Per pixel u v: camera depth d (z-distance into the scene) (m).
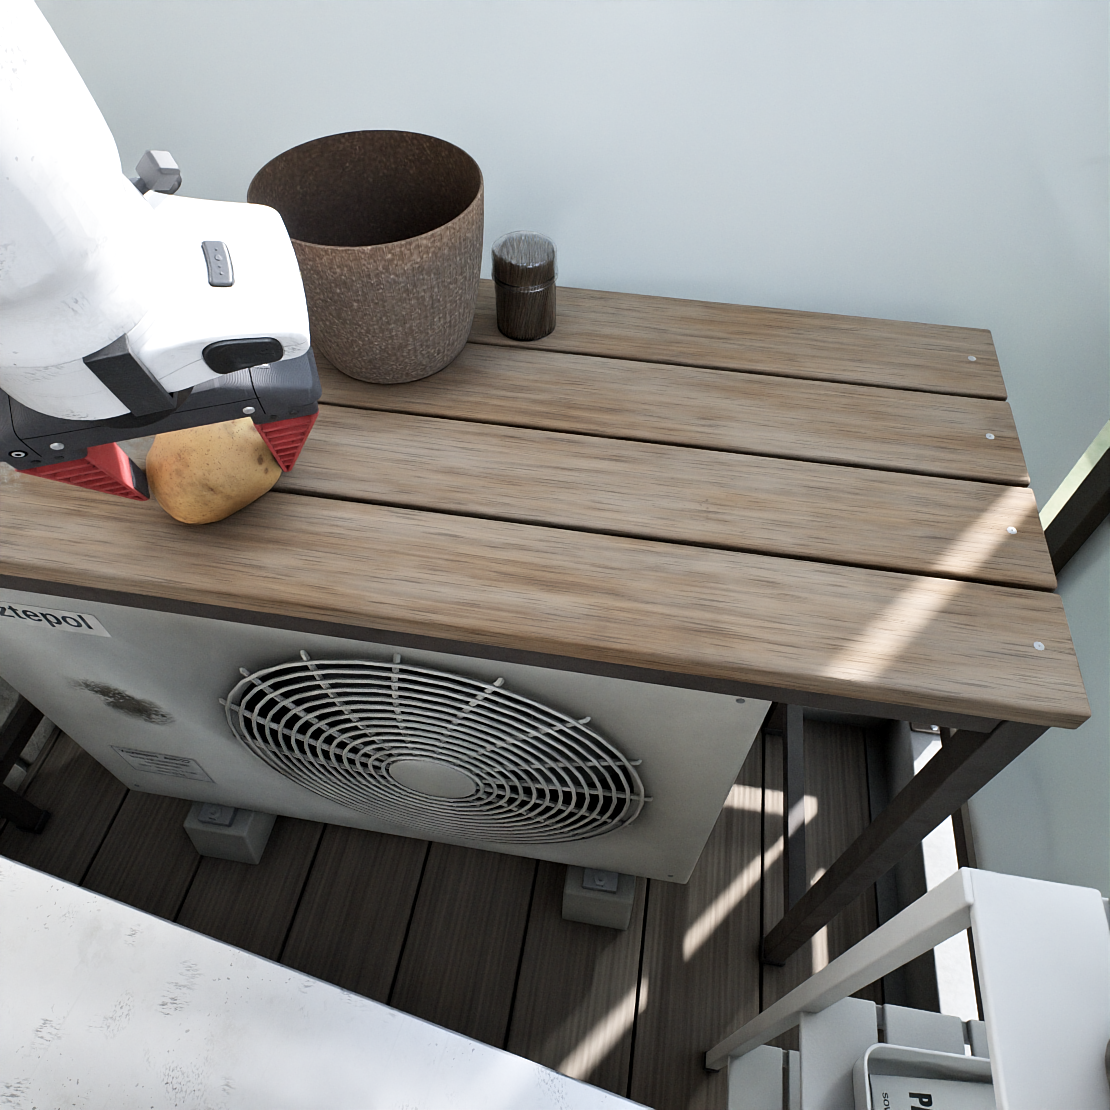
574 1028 0.994
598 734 0.691
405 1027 0.469
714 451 0.571
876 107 0.579
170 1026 0.468
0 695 1.118
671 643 0.473
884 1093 0.549
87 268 0.257
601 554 0.514
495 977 1.028
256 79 0.636
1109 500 0.753
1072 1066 0.311
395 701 0.687
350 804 0.939
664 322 0.662
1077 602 0.800
